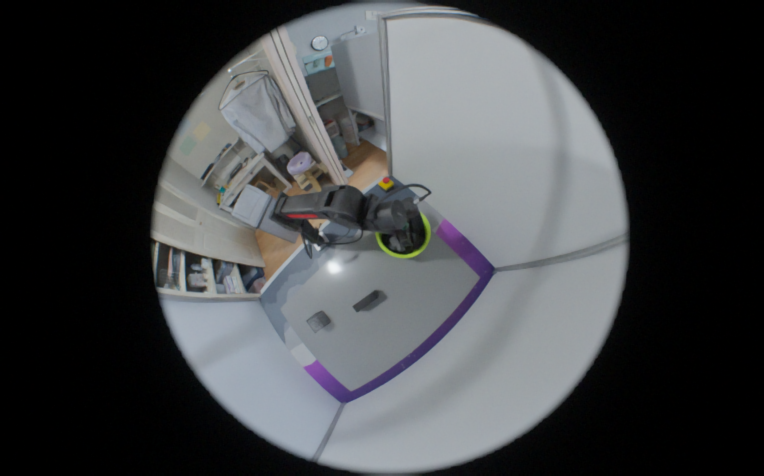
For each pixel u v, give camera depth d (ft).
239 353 0.810
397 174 2.580
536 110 0.347
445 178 1.712
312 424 0.604
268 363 1.130
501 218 1.377
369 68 1.975
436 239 2.316
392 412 0.848
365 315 1.984
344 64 2.086
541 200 0.789
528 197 0.903
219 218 2.961
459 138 1.095
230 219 3.597
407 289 2.090
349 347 1.811
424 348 1.781
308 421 0.623
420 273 2.158
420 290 2.076
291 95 1.587
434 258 2.220
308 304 2.039
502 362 0.677
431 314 1.950
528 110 0.399
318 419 0.761
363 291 2.102
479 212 1.641
